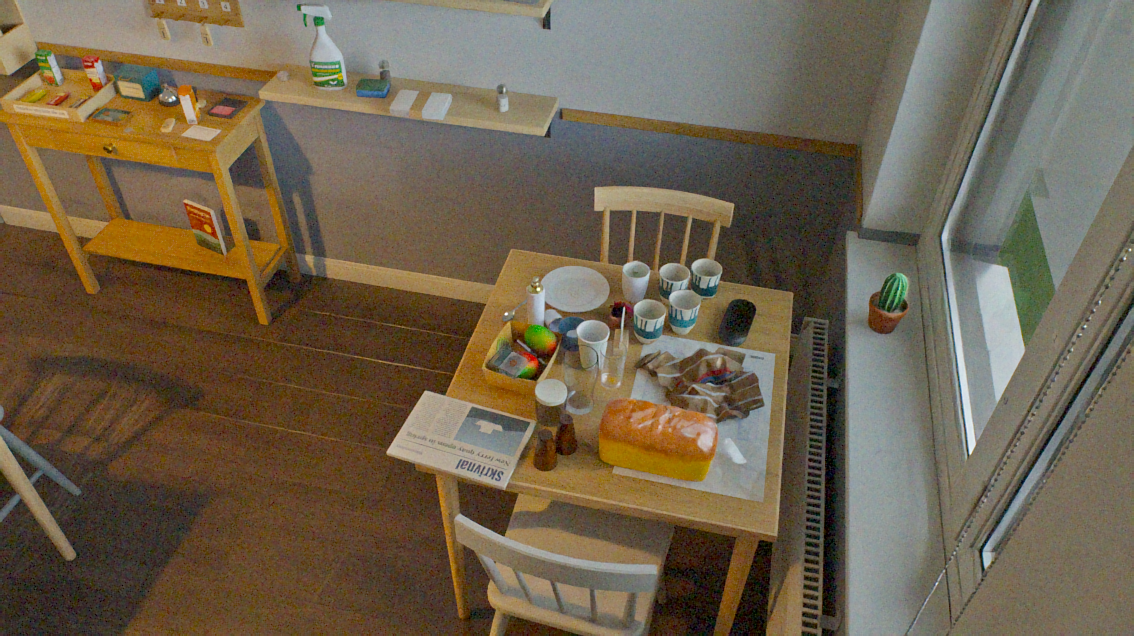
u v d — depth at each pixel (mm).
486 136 2941
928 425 1913
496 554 1711
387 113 2731
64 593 2529
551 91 2771
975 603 1041
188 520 2713
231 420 3009
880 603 1602
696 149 2788
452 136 2974
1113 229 1192
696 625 2470
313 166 3205
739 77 2593
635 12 2535
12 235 3756
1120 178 1207
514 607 2011
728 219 2521
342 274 3533
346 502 2766
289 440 2947
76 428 2978
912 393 1982
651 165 2867
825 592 2006
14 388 3110
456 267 3377
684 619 2484
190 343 3282
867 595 1614
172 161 2900
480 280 3393
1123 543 725
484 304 3453
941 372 1934
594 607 1859
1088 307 1241
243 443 2936
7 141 3489
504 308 2331
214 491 2793
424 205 3206
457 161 3039
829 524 2103
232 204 2969
